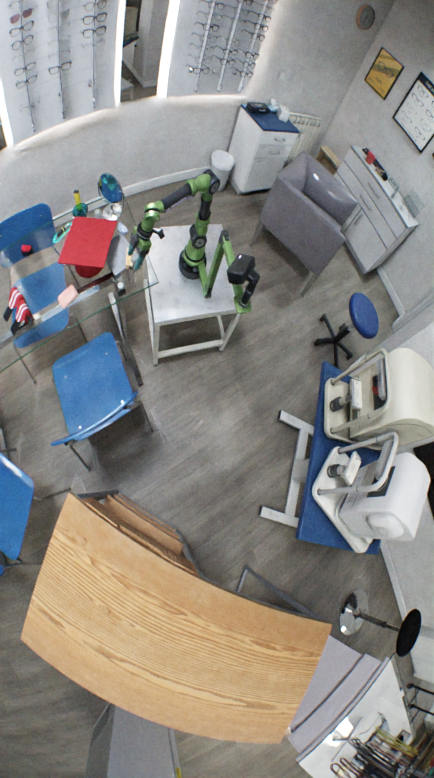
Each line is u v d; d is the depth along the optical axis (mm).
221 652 620
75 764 659
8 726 558
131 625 584
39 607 509
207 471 1737
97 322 1807
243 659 625
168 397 1806
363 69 1847
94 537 634
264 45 1475
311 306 2405
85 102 1194
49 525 1336
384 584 1810
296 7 1164
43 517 1336
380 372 902
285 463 1900
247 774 975
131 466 1611
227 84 1652
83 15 683
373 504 837
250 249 2394
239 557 1621
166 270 1451
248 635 656
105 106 1314
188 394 1851
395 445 791
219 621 652
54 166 1485
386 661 701
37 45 654
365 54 1702
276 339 2181
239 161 2336
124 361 1788
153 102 1572
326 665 983
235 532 1665
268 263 2404
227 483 1749
